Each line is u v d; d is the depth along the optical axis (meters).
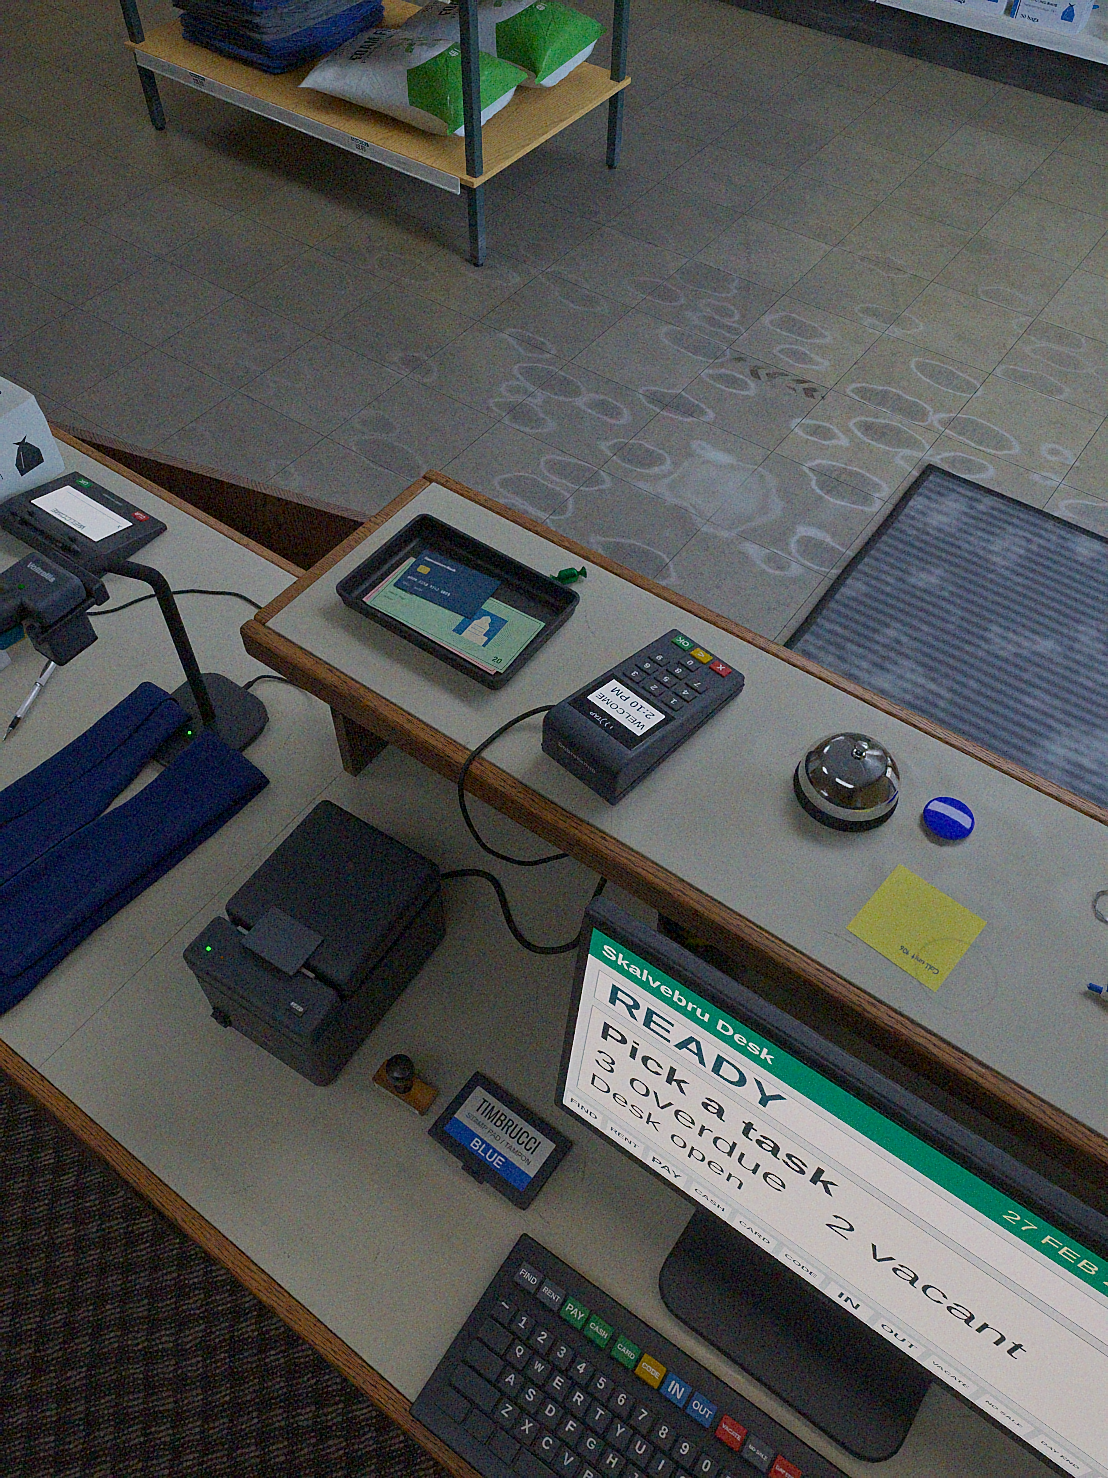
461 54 2.852
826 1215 0.795
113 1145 1.046
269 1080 1.083
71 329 3.090
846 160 3.672
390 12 3.696
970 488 2.723
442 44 3.079
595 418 2.884
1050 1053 0.805
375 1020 1.099
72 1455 1.549
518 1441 0.898
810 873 0.890
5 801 1.247
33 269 3.260
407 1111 1.066
